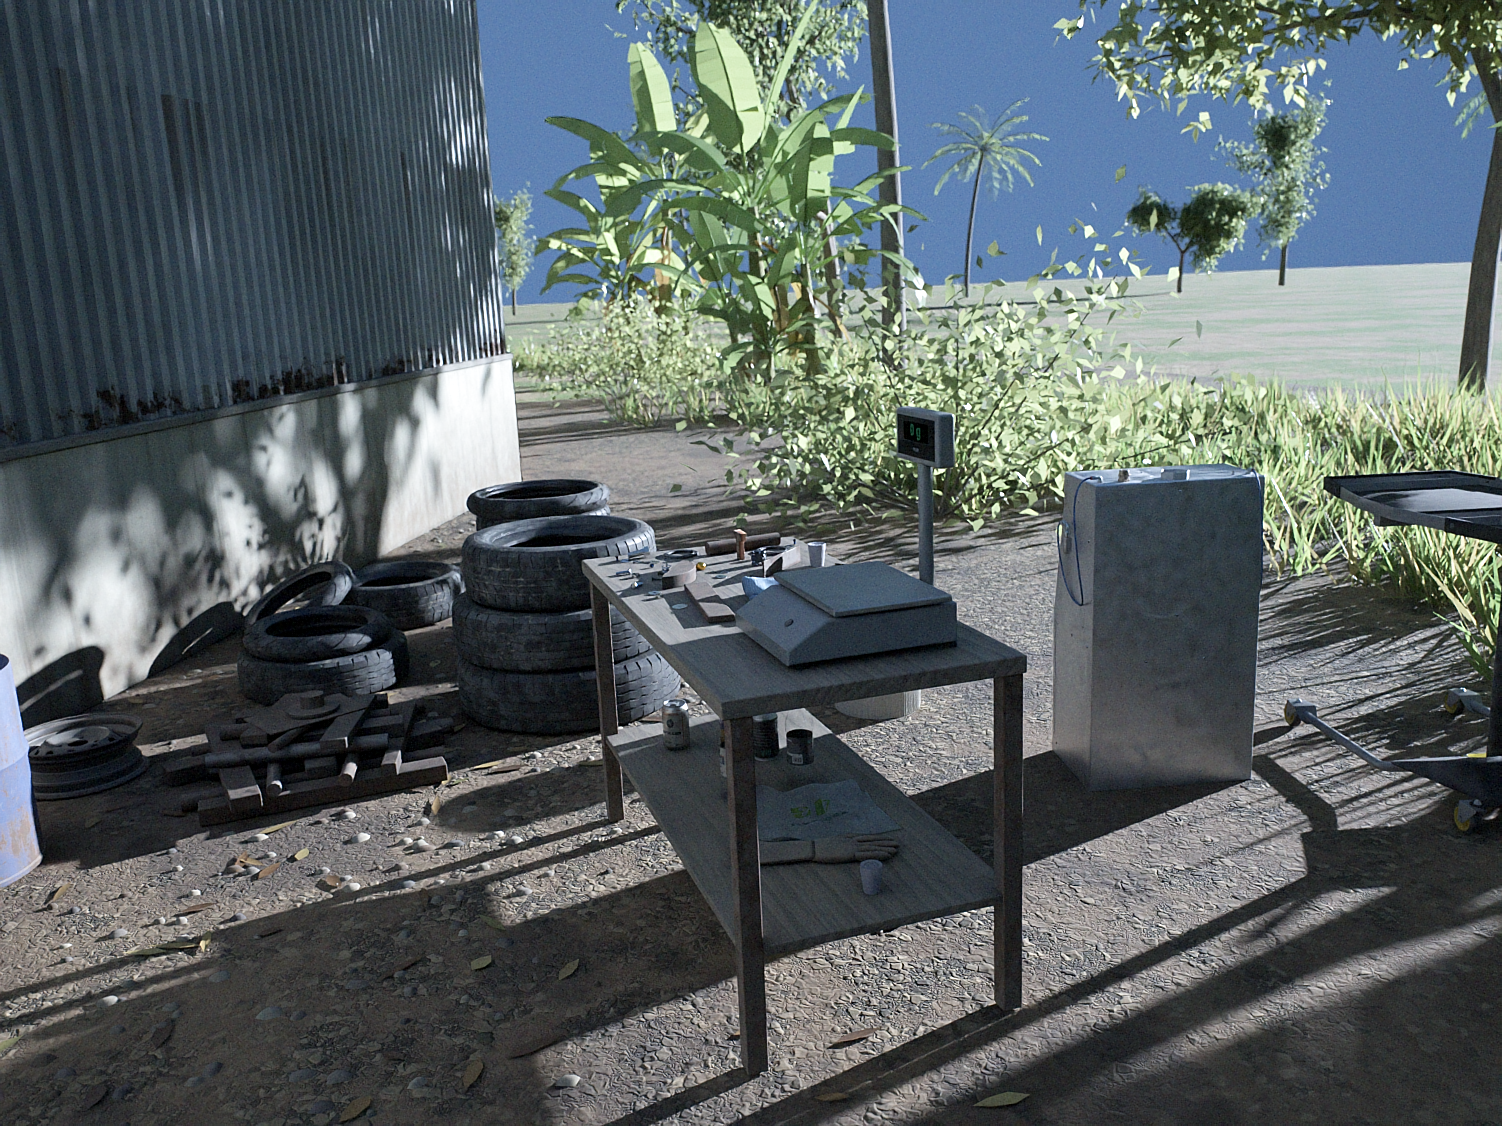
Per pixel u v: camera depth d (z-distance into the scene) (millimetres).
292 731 3553
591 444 11283
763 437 7186
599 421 13242
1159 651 3236
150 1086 2227
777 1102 2108
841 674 2123
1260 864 2866
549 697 3843
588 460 10223
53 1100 2200
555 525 4346
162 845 3228
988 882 2332
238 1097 2185
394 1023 2388
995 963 2343
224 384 5291
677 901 2814
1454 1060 2140
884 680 2104
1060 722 3518
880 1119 2054
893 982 2452
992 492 7891
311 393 5962
